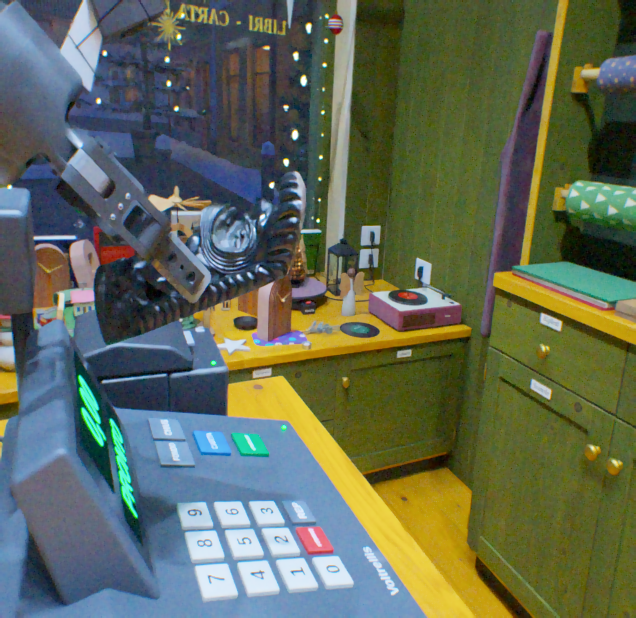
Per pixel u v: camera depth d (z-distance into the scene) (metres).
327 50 2.795
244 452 0.578
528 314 1.643
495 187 2.203
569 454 1.552
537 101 1.933
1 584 0.366
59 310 1.760
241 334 2.131
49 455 0.321
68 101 0.329
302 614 0.397
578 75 1.653
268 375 1.997
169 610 0.366
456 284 2.450
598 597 1.495
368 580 0.454
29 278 0.430
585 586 1.530
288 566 0.434
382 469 2.382
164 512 0.456
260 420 0.670
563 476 1.576
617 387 1.399
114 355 0.617
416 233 2.705
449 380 2.410
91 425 0.408
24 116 0.316
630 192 1.525
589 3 1.630
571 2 1.601
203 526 0.451
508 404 1.751
